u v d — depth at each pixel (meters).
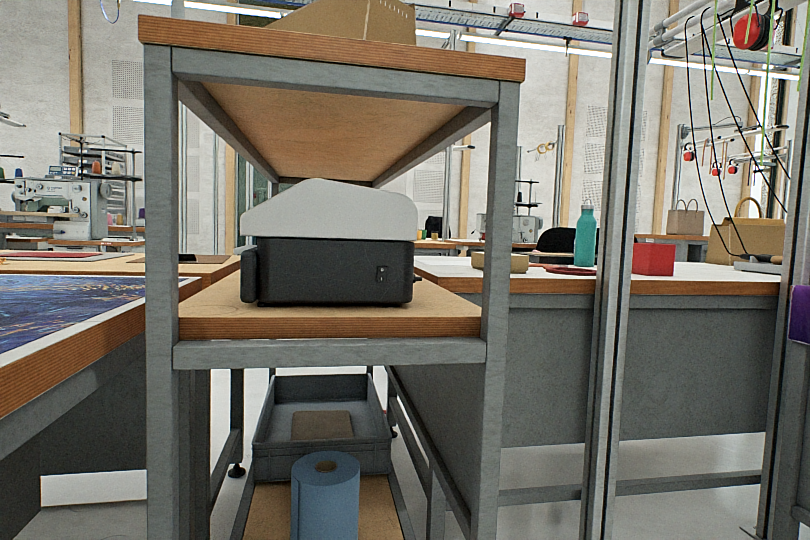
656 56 5.795
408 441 1.505
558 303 1.194
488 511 0.609
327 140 1.013
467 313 0.635
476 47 7.012
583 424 1.258
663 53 2.120
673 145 7.797
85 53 6.025
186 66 0.497
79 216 3.310
